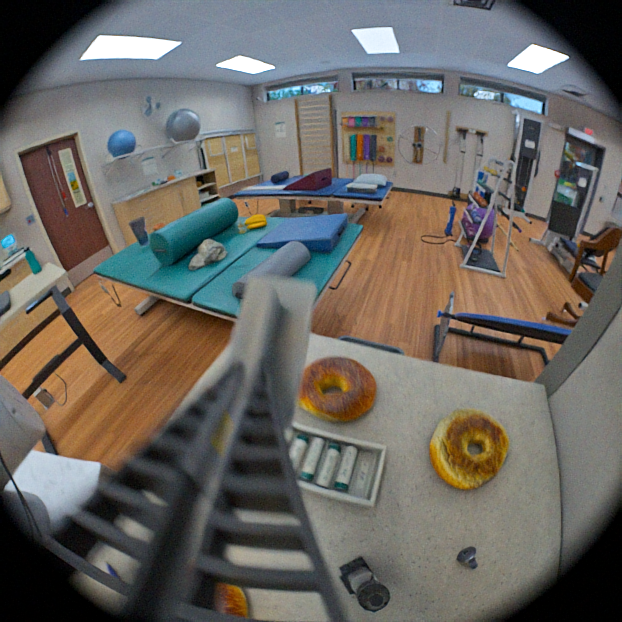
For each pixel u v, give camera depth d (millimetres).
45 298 767
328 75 4014
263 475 57
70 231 2383
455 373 313
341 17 1653
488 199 2900
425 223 3343
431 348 1482
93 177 2397
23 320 1596
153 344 1655
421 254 2529
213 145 4246
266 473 57
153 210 3285
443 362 1382
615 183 2375
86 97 1747
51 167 1808
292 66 3501
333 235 1394
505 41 1352
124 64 1692
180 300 1195
